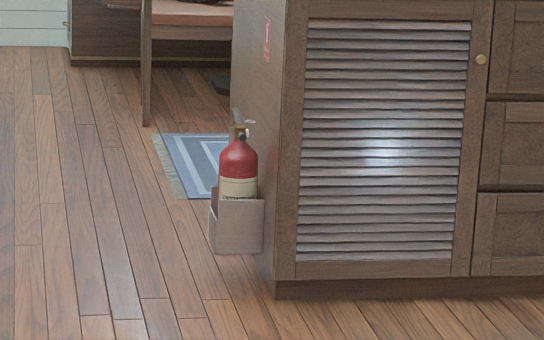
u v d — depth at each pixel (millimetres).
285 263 3602
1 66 6723
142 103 5585
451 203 3639
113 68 6797
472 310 3697
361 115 3526
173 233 4243
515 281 3817
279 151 3531
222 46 6866
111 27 6739
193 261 3992
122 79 6541
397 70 3516
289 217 3567
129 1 5939
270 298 3720
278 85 3523
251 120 3769
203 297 3705
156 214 4430
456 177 3630
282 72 3473
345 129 3536
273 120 3595
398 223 3639
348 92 3506
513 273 3731
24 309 3560
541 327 3597
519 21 3533
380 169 3583
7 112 5756
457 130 3591
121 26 6746
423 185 3621
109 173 4889
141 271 3887
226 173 3723
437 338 3490
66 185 4713
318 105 3497
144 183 4782
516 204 3673
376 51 3490
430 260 3675
